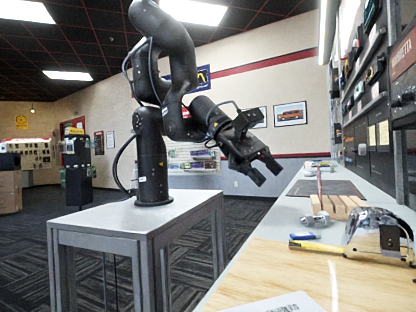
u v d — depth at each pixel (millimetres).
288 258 322
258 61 4468
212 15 3975
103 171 7152
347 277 269
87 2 3502
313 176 1271
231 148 509
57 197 6215
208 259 2121
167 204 645
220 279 279
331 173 1393
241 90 4655
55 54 5150
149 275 413
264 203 4292
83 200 3067
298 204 642
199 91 5131
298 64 4117
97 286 1760
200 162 4947
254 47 4499
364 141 994
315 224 465
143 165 640
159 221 480
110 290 1698
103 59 5536
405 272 274
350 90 1307
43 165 9107
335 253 331
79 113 7963
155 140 642
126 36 4535
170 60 634
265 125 4425
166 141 5614
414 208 520
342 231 420
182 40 571
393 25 581
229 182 4845
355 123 1191
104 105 6992
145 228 437
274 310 218
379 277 266
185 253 2274
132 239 424
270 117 4387
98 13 3780
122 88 6410
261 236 414
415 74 356
